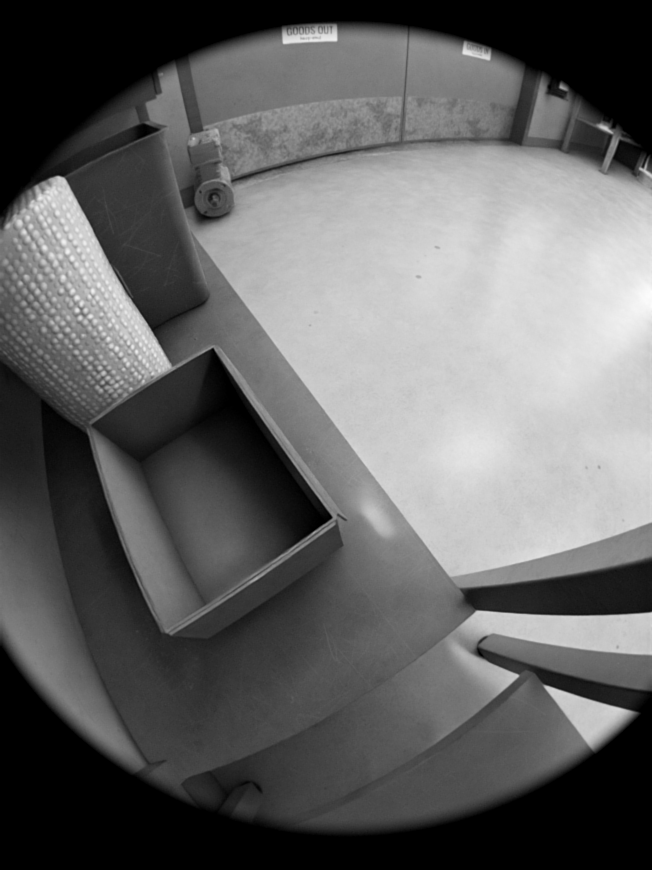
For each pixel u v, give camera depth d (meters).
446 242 1.052
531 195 1.353
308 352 0.799
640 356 0.811
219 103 1.013
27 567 0.332
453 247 1.037
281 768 0.383
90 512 0.425
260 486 0.446
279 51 0.901
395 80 1.268
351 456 0.470
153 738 0.275
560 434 0.683
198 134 0.941
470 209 1.202
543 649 0.317
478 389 0.743
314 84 1.134
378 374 0.764
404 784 0.235
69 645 0.322
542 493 0.618
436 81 1.348
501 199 1.285
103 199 0.353
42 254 0.221
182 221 0.475
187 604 0.322
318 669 0.337
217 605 0.261
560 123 1.859
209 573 0.388
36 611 0.300
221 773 0.369
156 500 0.435
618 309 0.916
